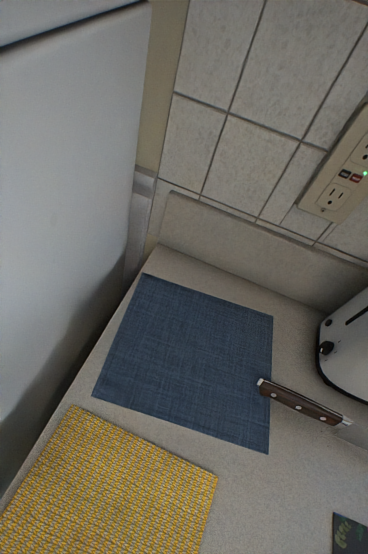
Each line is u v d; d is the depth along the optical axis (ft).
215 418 1.251
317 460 1.239
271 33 0.945
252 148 1.223
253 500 1.111
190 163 1.365
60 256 1.008
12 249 0.744
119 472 1.064
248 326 1.552
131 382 1.268
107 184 1.130
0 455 1.241
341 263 1.437
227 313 1.573
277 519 1.091
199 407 1.264
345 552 1.068
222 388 1.332
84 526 0.961
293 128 1.119
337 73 0.962
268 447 1.226
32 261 0.855
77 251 1.123
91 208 1.083
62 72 0.652
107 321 2.116
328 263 1.459
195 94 1.148
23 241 0.774
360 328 1.243
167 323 1.467
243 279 1.740
